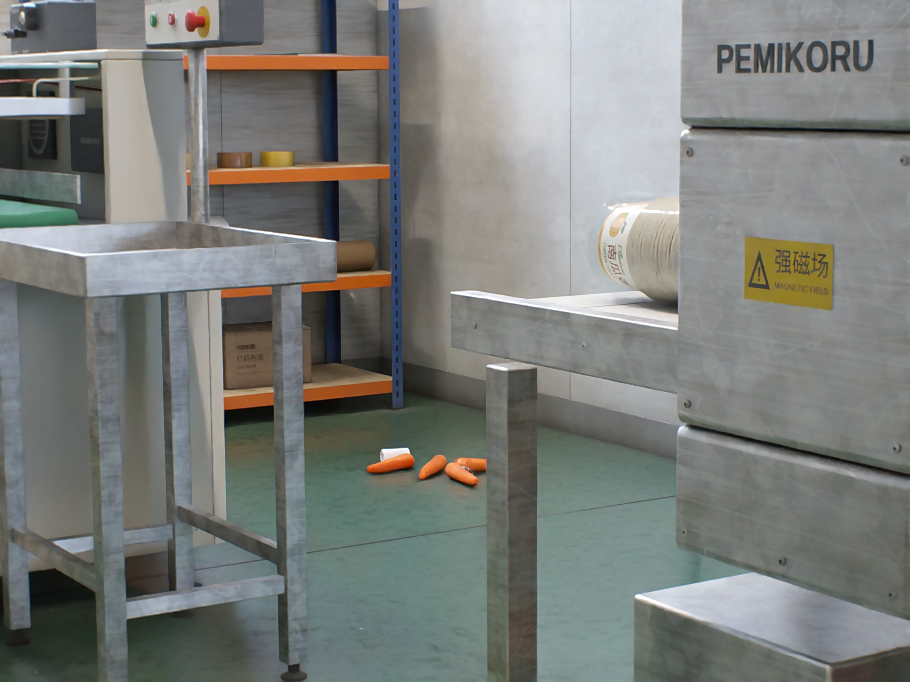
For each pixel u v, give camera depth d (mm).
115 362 3034
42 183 3904
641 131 5262
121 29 5958
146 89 3764
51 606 3770
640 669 1975
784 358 1453
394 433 5672
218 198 6209
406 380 6469
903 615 1367
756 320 1477
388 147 6454
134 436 3737
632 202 5323
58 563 3265
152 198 3798
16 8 4288
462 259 6108
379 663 3384
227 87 6181
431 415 5984
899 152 1333
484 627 3609
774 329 1460
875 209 1358
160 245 3687
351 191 6479
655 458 5261
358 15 6417
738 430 1508
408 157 6346
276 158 5920
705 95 1508
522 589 1936
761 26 1445
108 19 5930
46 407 3630
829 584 1430
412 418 5931
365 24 6435
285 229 6357
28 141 4489
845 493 1407
